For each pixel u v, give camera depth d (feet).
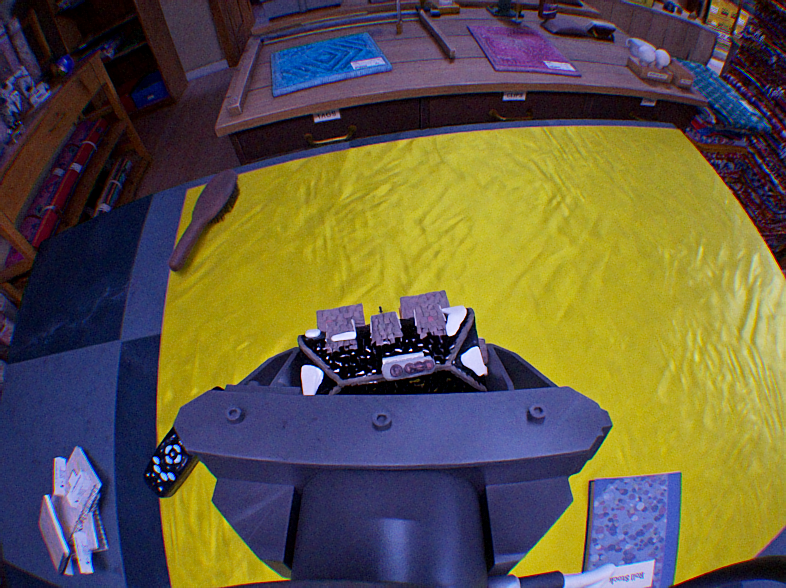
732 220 2.174
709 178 2.415
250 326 1.923
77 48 5.427
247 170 2.574
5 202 2.695
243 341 1.881
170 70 7.558
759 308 1.781
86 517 1.239
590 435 0.270
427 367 0.396
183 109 7.854
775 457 1.283
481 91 2.709
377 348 0.478
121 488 1.468
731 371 1.603
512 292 1.948
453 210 2.248
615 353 1.738
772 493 1.178
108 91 4.967
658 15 4.325
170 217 2.401
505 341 1.814
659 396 1.598
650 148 2.579
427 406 0.307
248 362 1.821
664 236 2.101
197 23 7.408
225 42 8.160
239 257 2.159
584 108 2.987
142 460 1.556
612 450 1.498
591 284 1.947
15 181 2.851
